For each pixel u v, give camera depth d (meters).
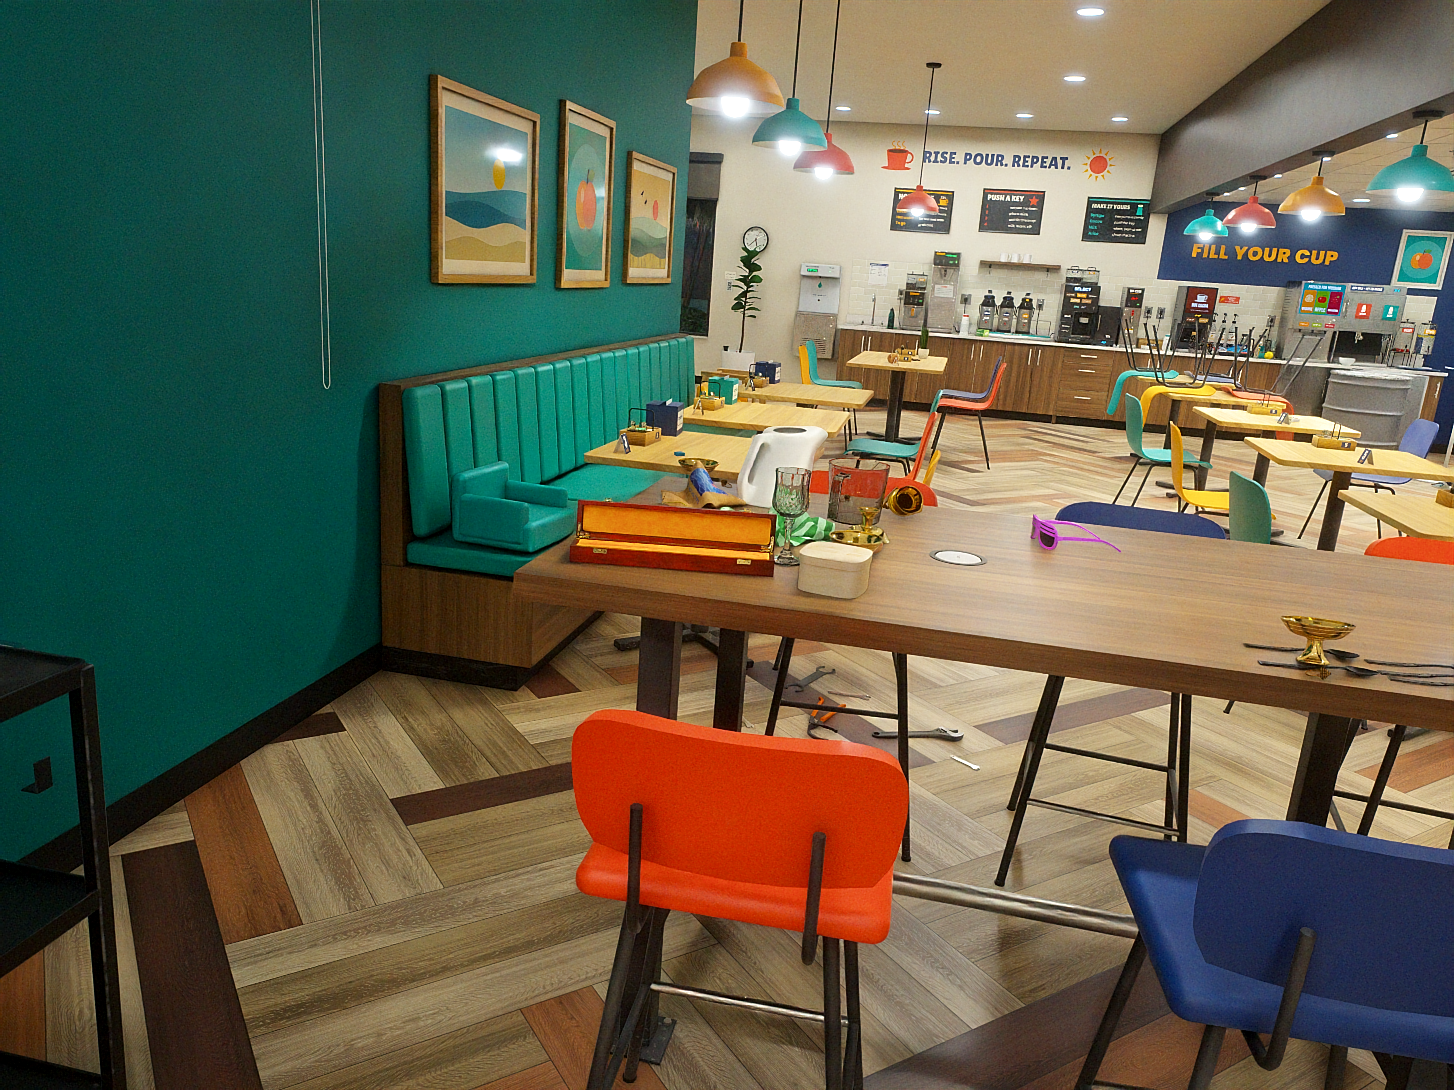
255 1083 1.848
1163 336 11.668
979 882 2.618
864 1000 2.164
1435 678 1.531
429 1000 2.075
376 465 3.458
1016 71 8.462
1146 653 1.545
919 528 2.216
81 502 2.306
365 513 3.428
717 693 2.506
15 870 1.569
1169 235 11.430
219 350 2.668
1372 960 1.142
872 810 1.255
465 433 3.728
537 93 4.323
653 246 6.079
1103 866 2.734
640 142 5.666
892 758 1.243
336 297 3.128
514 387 4.117
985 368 11.542
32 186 2.098
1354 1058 2.111
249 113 2.674
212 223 2.591
